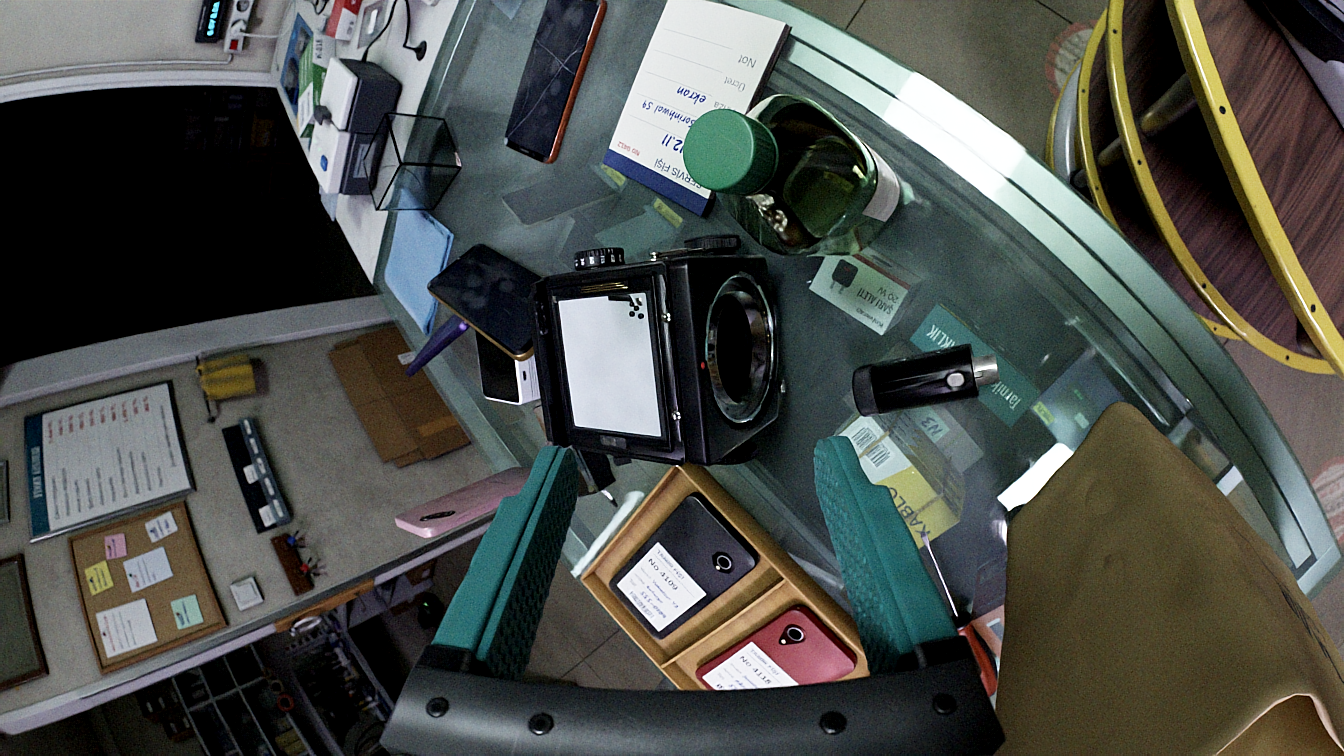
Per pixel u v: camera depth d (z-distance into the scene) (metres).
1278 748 0.073
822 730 0.068
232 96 2.959
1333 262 0.135
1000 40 0.882
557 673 2.381
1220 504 0.138
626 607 0.455
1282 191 0.156
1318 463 0.537
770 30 0.284
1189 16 0.168
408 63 0.540
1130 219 0.522
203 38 0.760
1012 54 0.875
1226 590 0.070
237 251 4.258
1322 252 0.141
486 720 0.072
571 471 0.182
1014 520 0.253
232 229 3.450
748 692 0.077
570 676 2.314
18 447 0.637
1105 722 0.083
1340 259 0.131
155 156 2.650
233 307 3.517
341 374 1.728
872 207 0.215
